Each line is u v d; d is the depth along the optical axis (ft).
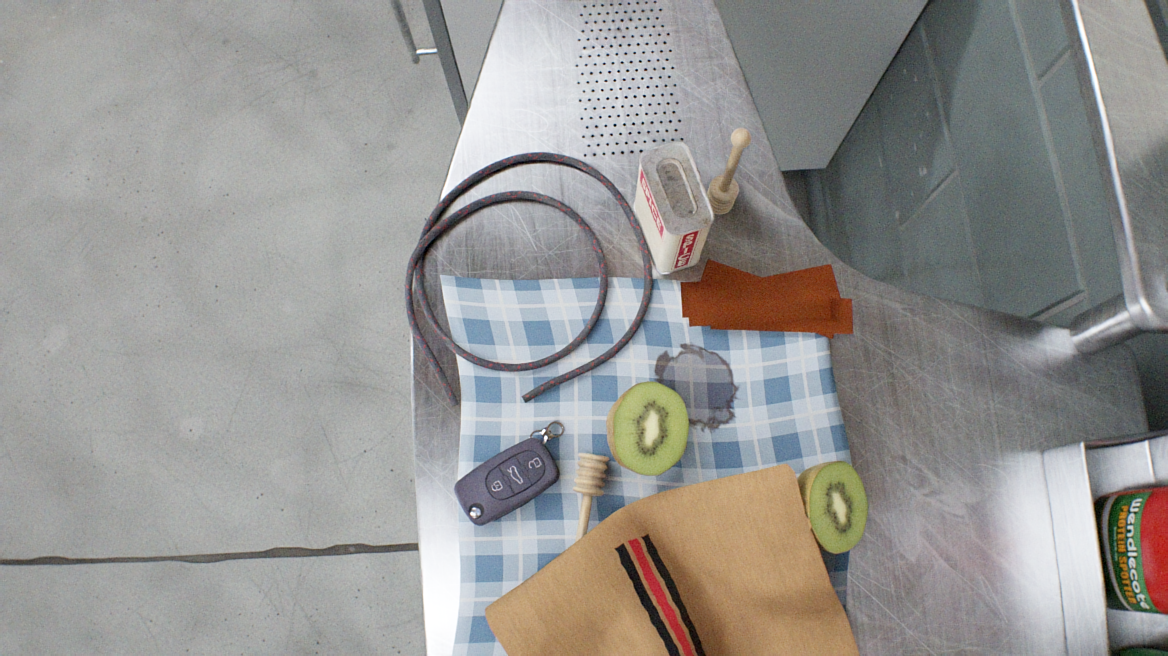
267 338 5.065
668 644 1.719
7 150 5.352
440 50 3.339
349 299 5.123
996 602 1.849
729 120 2.112
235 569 4.753
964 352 1.982
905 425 1.942
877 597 1.853
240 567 4.756
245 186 5.287
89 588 4.708
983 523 1.890
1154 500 1.625
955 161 3.202
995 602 1.849
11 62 5.511
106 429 4.928
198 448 4.910
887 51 3.588
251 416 4.957
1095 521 1.714
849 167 4.428
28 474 4.857
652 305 2.000
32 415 4.941
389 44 5.518
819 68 3.703
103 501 4.829
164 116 5.402
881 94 3.865
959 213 3.191
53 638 4.634
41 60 5.511
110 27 5.565
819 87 3.874
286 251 5.190
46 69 5.494
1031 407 1.952
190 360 5.030
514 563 1.866
